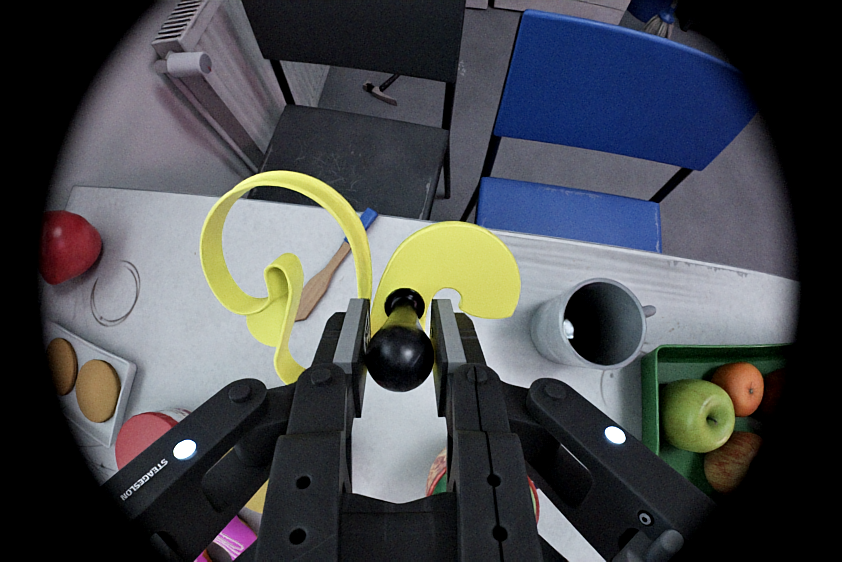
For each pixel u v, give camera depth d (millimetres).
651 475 59
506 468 57
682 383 313
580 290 316
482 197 723
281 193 737
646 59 413
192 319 381
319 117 782
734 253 1148
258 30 598
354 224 136
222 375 366
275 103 891
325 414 72
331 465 56
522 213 712
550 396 77
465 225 132
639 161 1244
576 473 80
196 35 550
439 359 98
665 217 1188
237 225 408
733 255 1146
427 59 595
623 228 699
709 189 1212
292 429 68
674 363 353
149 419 301
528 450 81
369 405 355
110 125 505
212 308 384
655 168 1236
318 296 379
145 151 600
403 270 139
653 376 317
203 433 65
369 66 636
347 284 387
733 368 317
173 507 55
